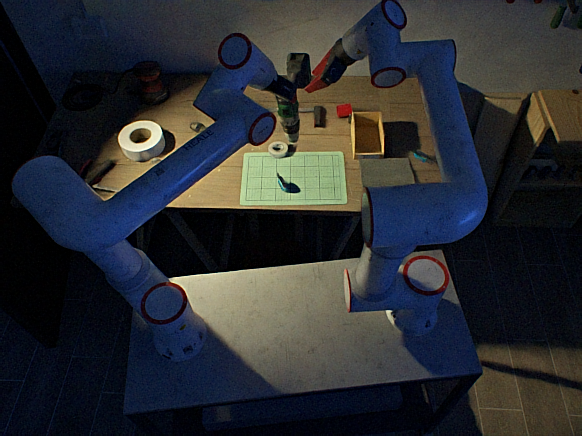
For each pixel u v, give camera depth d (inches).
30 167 37.51
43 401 81.80
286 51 78.80
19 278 77.61
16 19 76.75
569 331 86.59
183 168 37.84
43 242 86.88
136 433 78.44
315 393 52.29
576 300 90.02
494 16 72.39
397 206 34.63
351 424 70.21
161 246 99.28
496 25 73.55
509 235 98.70
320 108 75.01
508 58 78.03
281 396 51.73
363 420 70.49
